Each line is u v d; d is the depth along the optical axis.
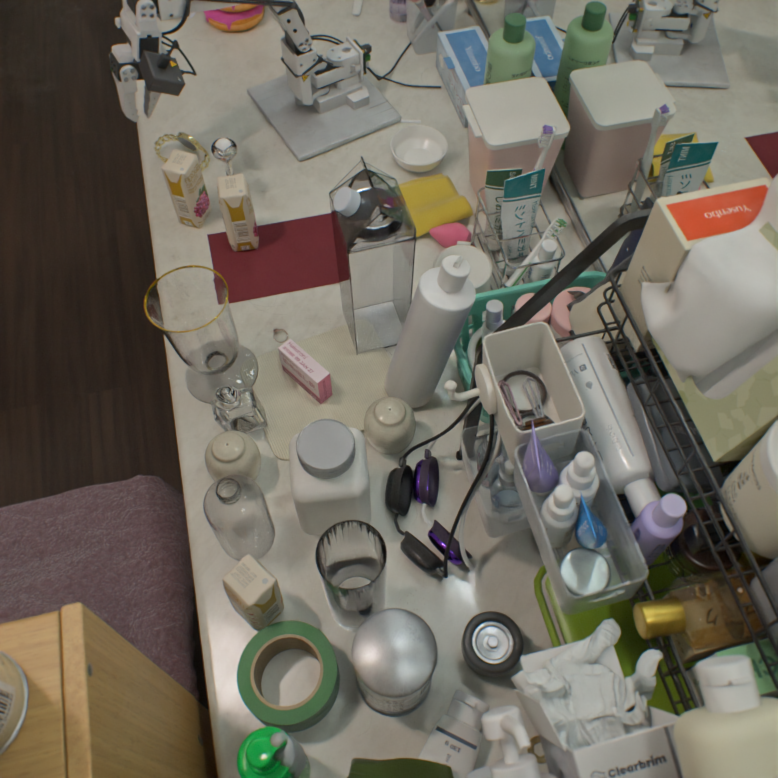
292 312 1.024
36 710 0.496
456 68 1.178
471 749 0.735
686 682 0.572
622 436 0.669
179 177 1.013
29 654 0.513
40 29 2.559
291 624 0.769
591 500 0.626
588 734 0.506
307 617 0.822
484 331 0.882
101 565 1.171
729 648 0.608
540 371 0.737
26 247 2.086
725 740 0.392
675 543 0.634
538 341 0.704
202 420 0.941
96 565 1.168
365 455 0.806
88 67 2.461
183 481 0.905
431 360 0.864
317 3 1.360
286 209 1.116
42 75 2.442
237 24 1.297
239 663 0.750
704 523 0.586
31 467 1.760
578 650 0.534
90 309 1.983
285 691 0.785
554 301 0.920
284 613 0.824
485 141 0.984
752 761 0.389
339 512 0.815
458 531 0.871
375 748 0.759
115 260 2.065
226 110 1.220
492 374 0.670
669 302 0.595
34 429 1.809
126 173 2.226
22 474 1.751
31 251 2.079
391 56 1.288
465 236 1.050
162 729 0.671
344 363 0.978
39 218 2.138
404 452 0.920
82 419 1.822
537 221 1.106
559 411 0.707
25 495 1.725
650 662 0.562
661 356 0.637
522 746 0.458
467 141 1.188
